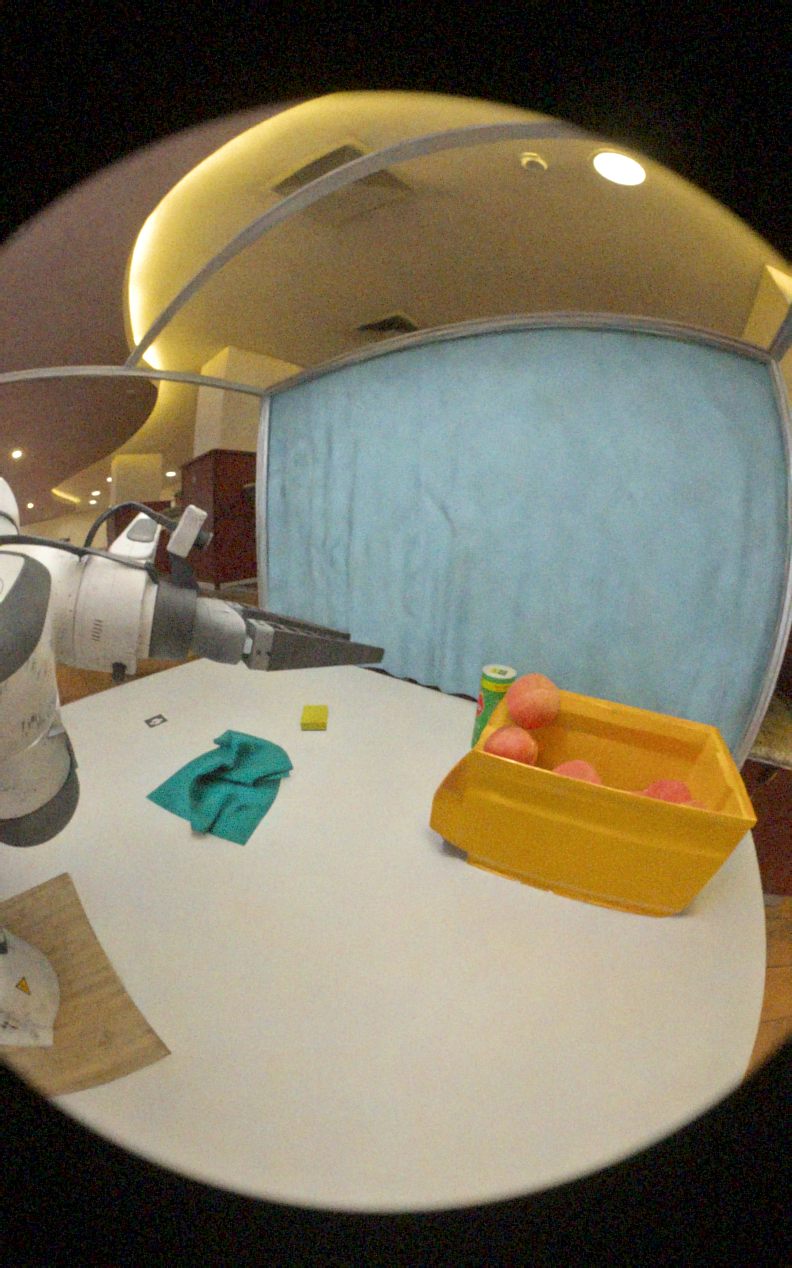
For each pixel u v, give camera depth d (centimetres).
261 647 22.5
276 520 121.0
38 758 11.8
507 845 38.3
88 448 262.2
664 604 58.6
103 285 50.0
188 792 47.2
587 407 55.1
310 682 99.9
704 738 38.0
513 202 41.4
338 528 104.7
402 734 75.7
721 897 25.5
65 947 18.0
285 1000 23.0
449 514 83.1
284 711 83.4
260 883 38.2
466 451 74.7
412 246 83.2
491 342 60.7
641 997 17.5
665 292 60.4
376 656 31.9
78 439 224.4
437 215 58.8
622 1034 13.8
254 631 22.5
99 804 45.0
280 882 38.8
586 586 68.1
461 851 45.2
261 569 124.8
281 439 109.9
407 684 100.5
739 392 30.6
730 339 23.2
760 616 43.1
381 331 173.0
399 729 77.7
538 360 56.8
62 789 14.4
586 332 46.7
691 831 24.6
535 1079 12.1
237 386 91.9
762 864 58.5
